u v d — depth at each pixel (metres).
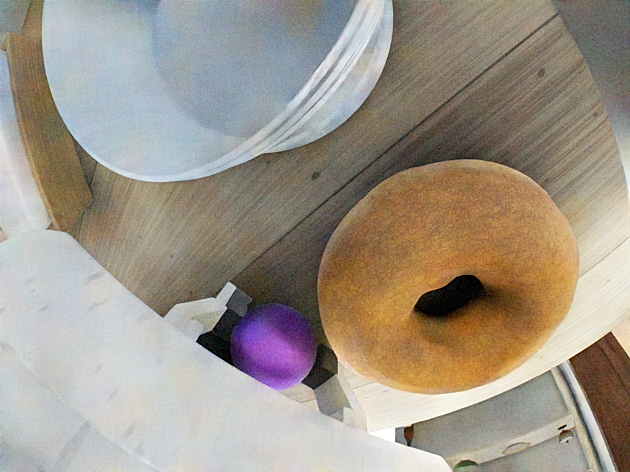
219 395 0.061
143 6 0.062
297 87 0.073
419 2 0.064
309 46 0.067
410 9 0.066
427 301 0.112
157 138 0.065
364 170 0.094
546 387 1.069
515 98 0.069
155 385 0.051
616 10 0.054
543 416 0.952
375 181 0.094
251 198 0.109
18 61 0.069
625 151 0.112
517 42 0.060
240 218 0.115
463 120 0.077
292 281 0.124
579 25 0.088
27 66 0.076
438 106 0.078
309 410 0.075
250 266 0.126
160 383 0.053
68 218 0.110
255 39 0.069
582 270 0.085
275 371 0.096
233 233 0.119
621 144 0.114
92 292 0.057
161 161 0.054
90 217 0.145
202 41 0.071
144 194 0.123
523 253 0.056
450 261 0.063
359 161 0.093
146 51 0.072
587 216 0.076
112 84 0.060
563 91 0.062
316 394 0.113
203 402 0.056
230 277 0.132
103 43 0.054
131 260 0.150
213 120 0.083
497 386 0.128
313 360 0.109
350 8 0.059
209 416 0.054
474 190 0.059
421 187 0.064
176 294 0.152
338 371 0.112
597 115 0.060
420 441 1.445
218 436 0.051
